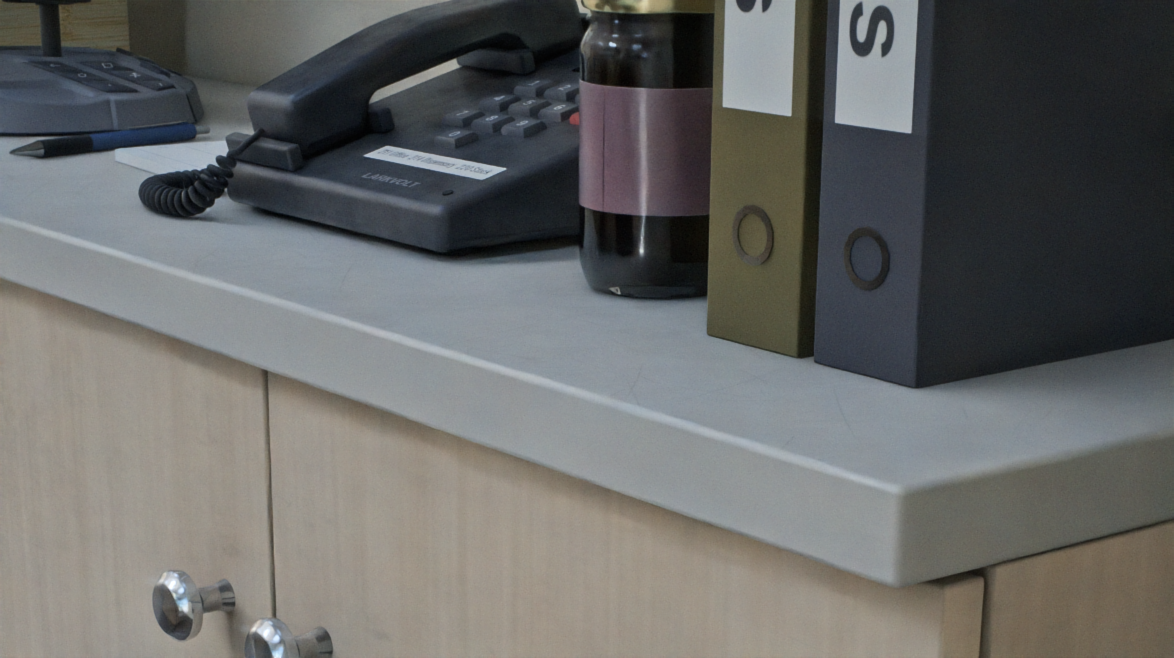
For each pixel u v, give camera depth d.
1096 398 0.789
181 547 1.114
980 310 0.811
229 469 1.060
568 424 0.810
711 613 0.803
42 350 1.196
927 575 0.702
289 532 1.028
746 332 0.865
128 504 1.151
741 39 0.835
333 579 1.005
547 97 1.132
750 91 0.836
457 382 0.859
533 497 0.874
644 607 0.833
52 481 1.218
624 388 0.804
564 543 0.864
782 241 0.840
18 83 1.445
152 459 1.120
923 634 0.721
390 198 1.049
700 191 0.932
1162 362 0.841
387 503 0.957
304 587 1.027
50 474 1.218
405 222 1.041
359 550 0.983
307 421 0.996
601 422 0.794
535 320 0.912
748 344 0.866
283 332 0.953
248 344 0.978
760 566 0.777
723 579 0.794
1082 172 0.822
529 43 1.181
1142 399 0.788
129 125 1.445
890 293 0.801
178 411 1.089
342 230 1.109
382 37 1.147
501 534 0.896
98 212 1.162
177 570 1.070
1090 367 0.833
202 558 1.099
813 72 0.813
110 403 1.145
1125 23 0.815
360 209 1.068
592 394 0.798
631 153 0.927
